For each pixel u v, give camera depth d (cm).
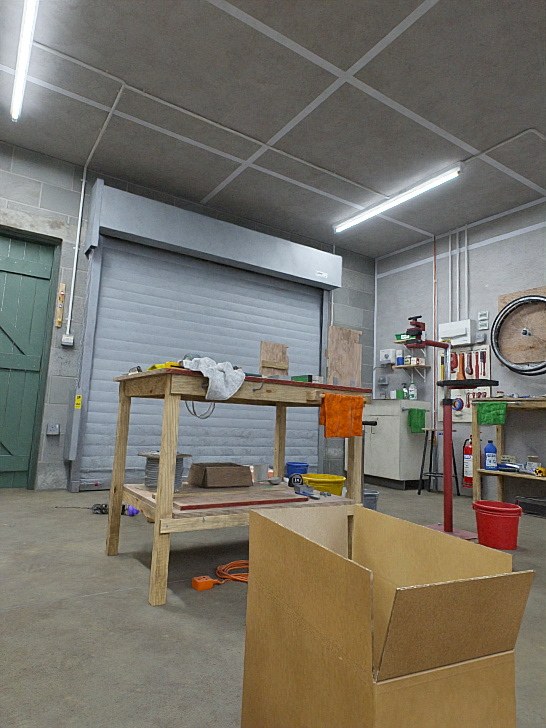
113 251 401.3
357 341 218.1
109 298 394.4
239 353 458.1
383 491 441.9
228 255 431.7
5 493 341.5
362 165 374.5
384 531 88.5
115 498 209.1
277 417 263.7
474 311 456.9
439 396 477.7
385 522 88.6
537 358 398.9
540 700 110.9
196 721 97.2
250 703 80.6
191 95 302.3
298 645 68.1
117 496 209.6
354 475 207.2
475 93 288.5
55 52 269.4
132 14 243.2
